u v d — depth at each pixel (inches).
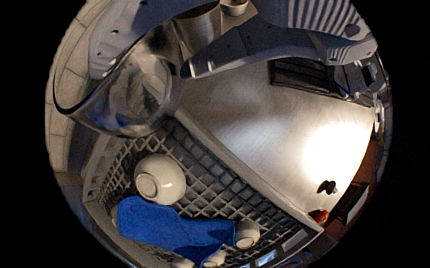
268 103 11.90
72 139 9.40
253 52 2.25
